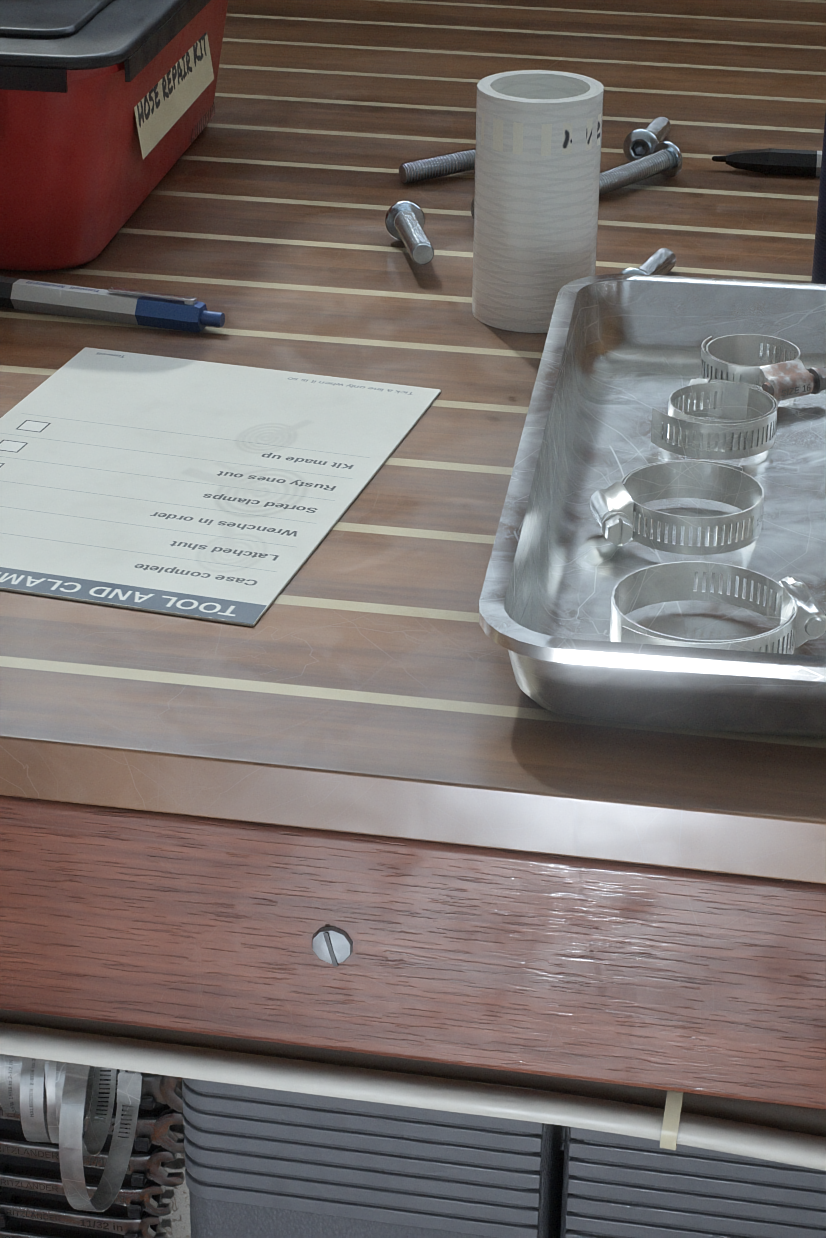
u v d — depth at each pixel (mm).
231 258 1060
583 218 971
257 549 801
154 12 1037
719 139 1228
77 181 1016
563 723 704
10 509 826
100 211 1036
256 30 1413
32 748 694
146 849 701
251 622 755
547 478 811
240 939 709
